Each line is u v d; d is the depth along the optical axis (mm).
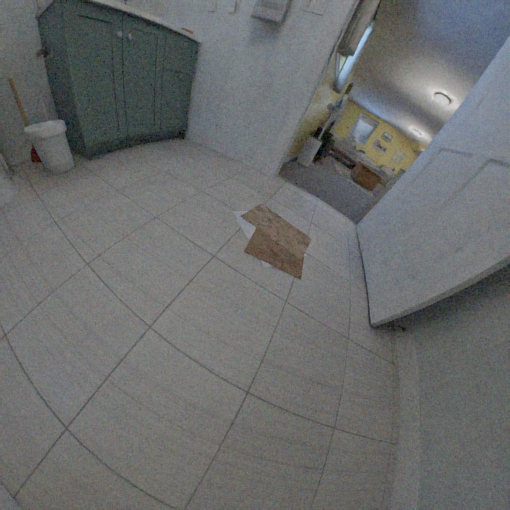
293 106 789
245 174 1071
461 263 285
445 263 341
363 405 345
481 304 274
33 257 304
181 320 385
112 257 417
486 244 221
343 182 2211
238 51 661
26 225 340
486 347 207
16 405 115
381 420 317
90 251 398
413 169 652
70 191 504
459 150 354
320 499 165
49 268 313
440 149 469
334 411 324
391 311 483
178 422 238
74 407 177
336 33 414
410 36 685
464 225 305
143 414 225
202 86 906
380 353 487
